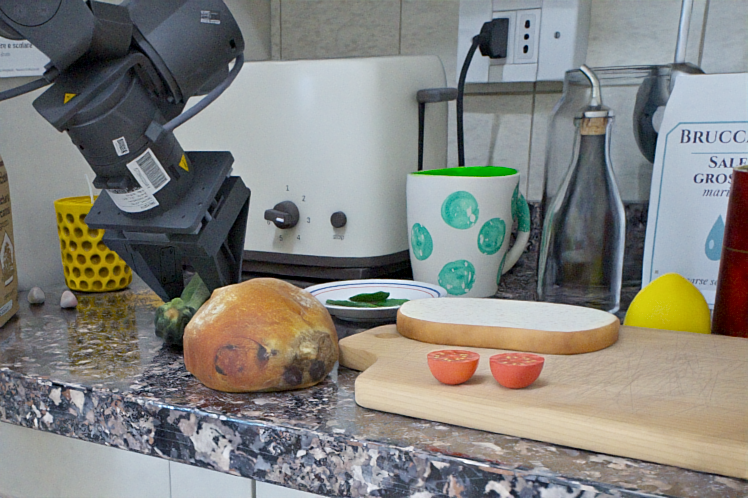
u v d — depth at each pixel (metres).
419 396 0.663
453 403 0.649
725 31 1.033
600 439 0.598
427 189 0.948
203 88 0.851
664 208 0.898
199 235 0.835
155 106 0.805
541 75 1.109
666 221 0.900
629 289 0.988
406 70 1.018
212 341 0.727
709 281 0.896
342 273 1.051
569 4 1.076
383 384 0.682
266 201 1.071
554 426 0.613
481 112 1.186
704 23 1.042
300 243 1.061
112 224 0.859
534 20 1.099
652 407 0.619
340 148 1.011
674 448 0.574
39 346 0.874
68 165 1.109
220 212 0.848
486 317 0.770
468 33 1.140
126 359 0.827
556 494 0.575
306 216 1.049
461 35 1.145
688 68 1.000
